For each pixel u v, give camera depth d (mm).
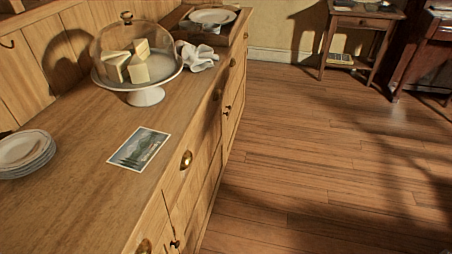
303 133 2067
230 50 1174
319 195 1621
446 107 2356
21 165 581
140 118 787
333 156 1877
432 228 1455
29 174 619
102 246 489
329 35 2374
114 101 855
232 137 1797
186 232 993
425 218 1502
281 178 1722
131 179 610
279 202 1581
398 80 2482
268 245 1378
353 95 2495
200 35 1278
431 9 2009
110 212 544
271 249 1362
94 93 891
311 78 2737
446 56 2248
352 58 2666
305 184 1685
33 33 745
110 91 901
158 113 806
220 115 1325
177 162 776
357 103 2392
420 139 2022
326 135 2051
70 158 660
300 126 2133
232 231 1437
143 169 633
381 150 1927
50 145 643
